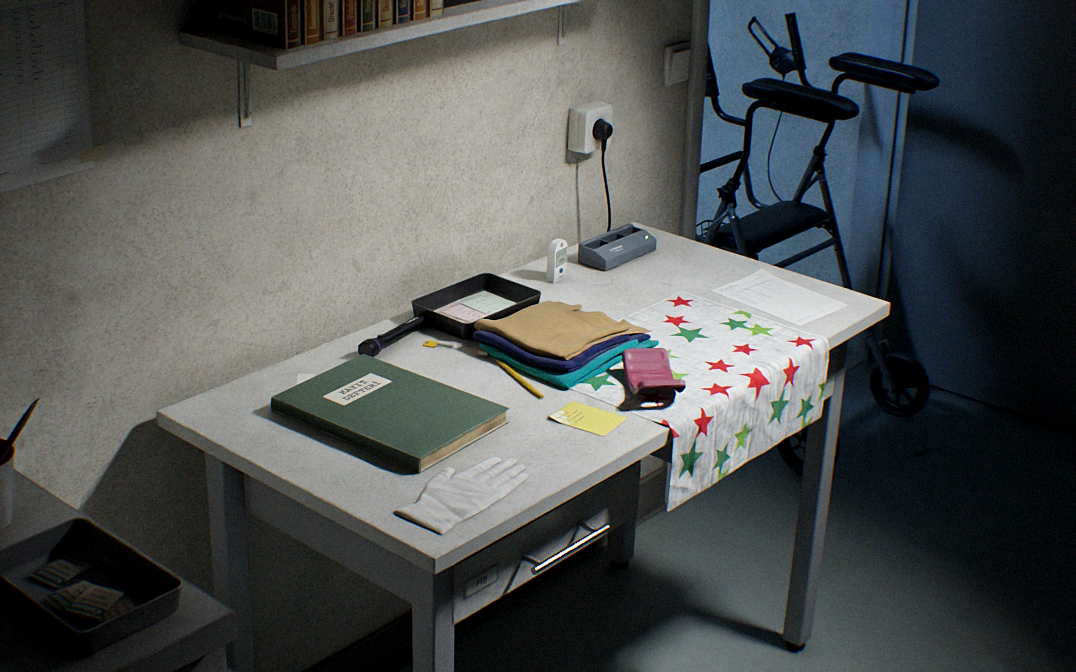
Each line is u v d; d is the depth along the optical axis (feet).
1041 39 12.423
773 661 10.212
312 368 8.482
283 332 8.628
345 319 8.965
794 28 13.062
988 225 13.217
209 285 8.137
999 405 13.615
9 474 5.889
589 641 10.421
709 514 11.967
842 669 10.122
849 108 11.464
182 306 8.038
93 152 7.358
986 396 13.679
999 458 12.805
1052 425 13.358
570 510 7.741
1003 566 11.266
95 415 7.800
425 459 7.469
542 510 7.264
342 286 8.875
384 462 7.540
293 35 7.223
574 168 10.164
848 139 14.505
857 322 9.174
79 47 7.136
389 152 8.862
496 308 9.225
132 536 8.197
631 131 10.518
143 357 7.935
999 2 12.576
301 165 8.390
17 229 7.160
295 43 7.246
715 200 15.760
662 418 7.984
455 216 9.428
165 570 5.513
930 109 13.279
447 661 7.323
